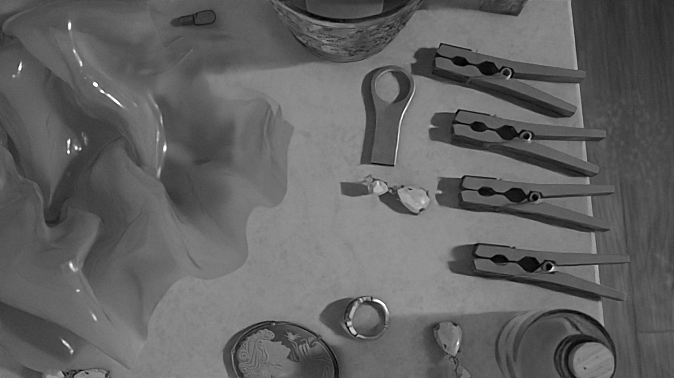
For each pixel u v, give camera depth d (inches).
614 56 53.66
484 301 16.77
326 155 17.22
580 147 17.14
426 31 17.52
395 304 16.80
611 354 12.71
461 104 17.30
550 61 17.38
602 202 52.46
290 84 17.43
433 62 17.21
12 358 16.80
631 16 53.98
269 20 17.61
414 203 16.73
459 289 16.81
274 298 16.86
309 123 17.31
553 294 16.77
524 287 16.79
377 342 16.71
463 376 16.06
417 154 17.18
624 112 53.18
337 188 17.12
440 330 16.44
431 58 17.44
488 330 16.70
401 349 16.68
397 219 17.02
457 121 16.88
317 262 16.94
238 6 17.66
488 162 17.13
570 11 17.54
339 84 17.41
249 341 16.52
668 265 51.88
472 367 16.61
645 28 53.86
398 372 16.62
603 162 52.79
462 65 17.41
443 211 17.02
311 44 15.85
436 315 16.76
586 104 53.29
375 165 17.17
